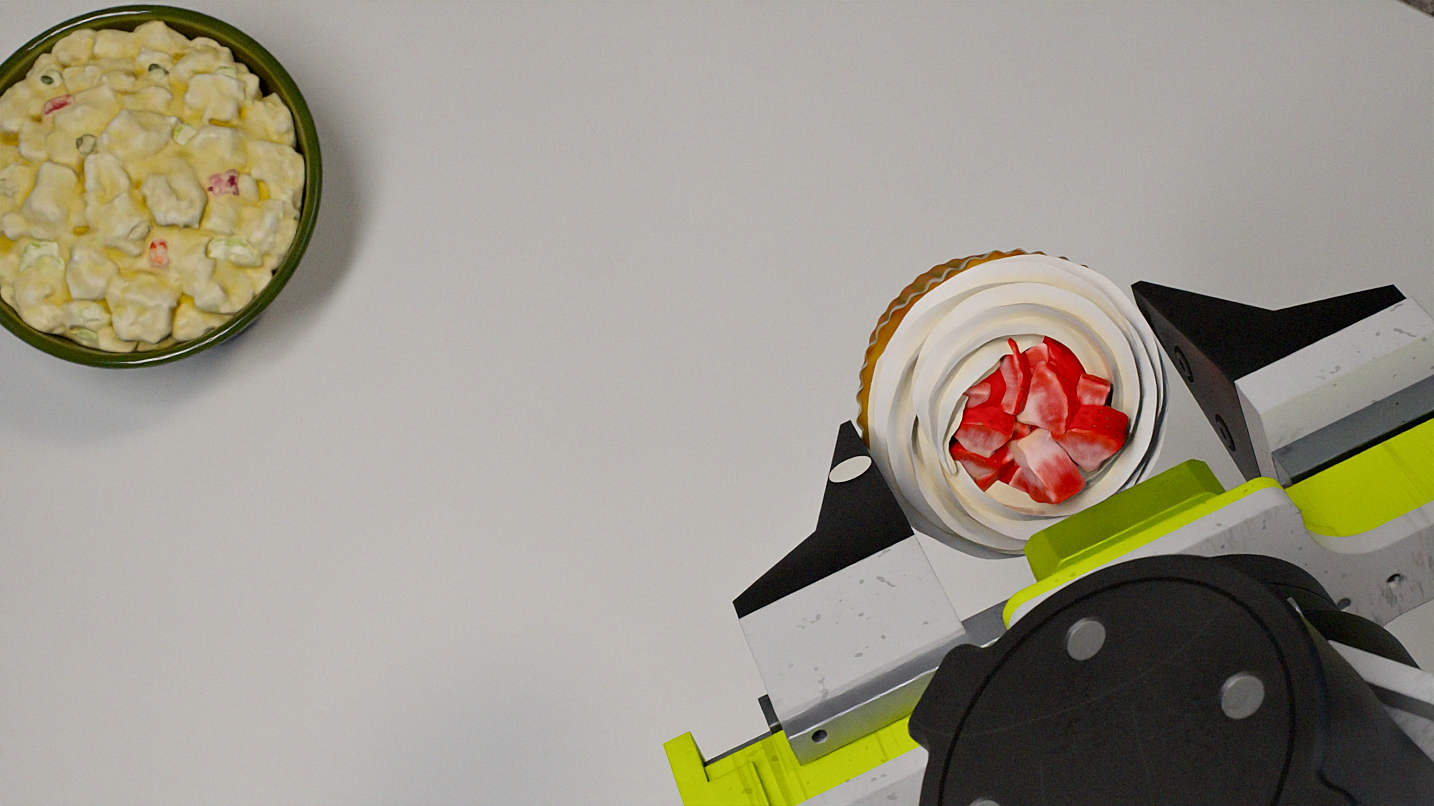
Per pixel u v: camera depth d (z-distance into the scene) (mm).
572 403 760
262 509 752
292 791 731
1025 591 400
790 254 772
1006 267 482
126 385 762
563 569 747
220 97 724
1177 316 470
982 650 326
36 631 743
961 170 778
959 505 486
